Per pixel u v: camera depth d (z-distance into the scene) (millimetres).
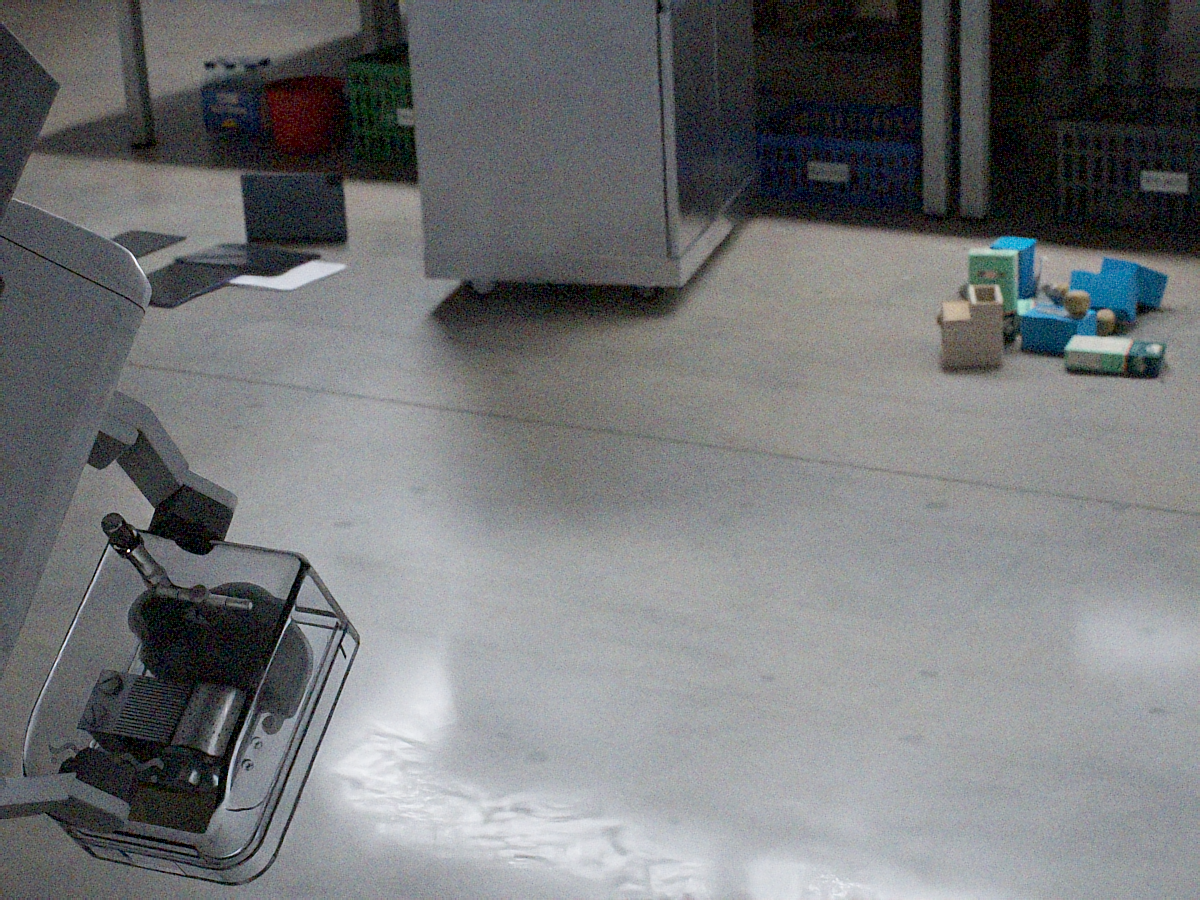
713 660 3610
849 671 3553
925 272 5396
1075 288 4959
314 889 3052
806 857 3066
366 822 3204
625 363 4910
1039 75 6974
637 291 5300
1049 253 5486
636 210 5153
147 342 5194
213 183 6465
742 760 3314
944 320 4765
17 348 677
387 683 3590
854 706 3448
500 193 5219
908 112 6181
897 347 4921
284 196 5854
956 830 3111
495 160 5197
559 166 5165
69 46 8366
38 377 678
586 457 4424
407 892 3034
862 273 5412
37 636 3807
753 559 3953
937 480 4236
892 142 5836
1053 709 3410
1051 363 4783
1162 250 5465
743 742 3363
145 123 6860
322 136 6706
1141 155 5548
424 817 3209
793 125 6279
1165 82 7035
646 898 2993
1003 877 2999
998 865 3026
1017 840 3080
